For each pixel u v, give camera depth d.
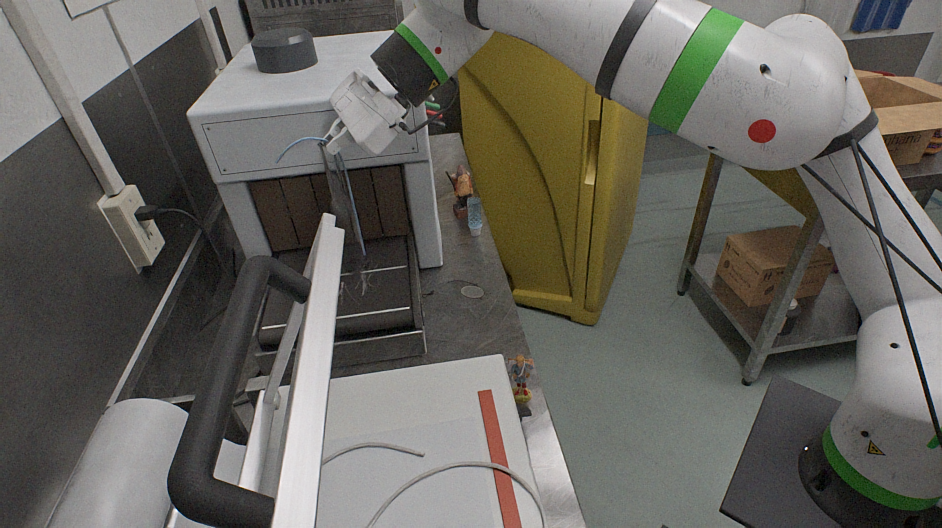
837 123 0.461
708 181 1.875
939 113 1.211
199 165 1.133
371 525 0.570
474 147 1.874
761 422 0.789
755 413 1.732
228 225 1.194
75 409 0.654
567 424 1.740
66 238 0.680
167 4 1.077
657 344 2.009
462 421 0.679
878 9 2.665
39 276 0.623
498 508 0.584
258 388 0.682
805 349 1.946
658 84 0.497
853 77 0.593
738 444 1.643
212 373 0.307
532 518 0.573
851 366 1.868
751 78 0.459
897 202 0.588
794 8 2.617
